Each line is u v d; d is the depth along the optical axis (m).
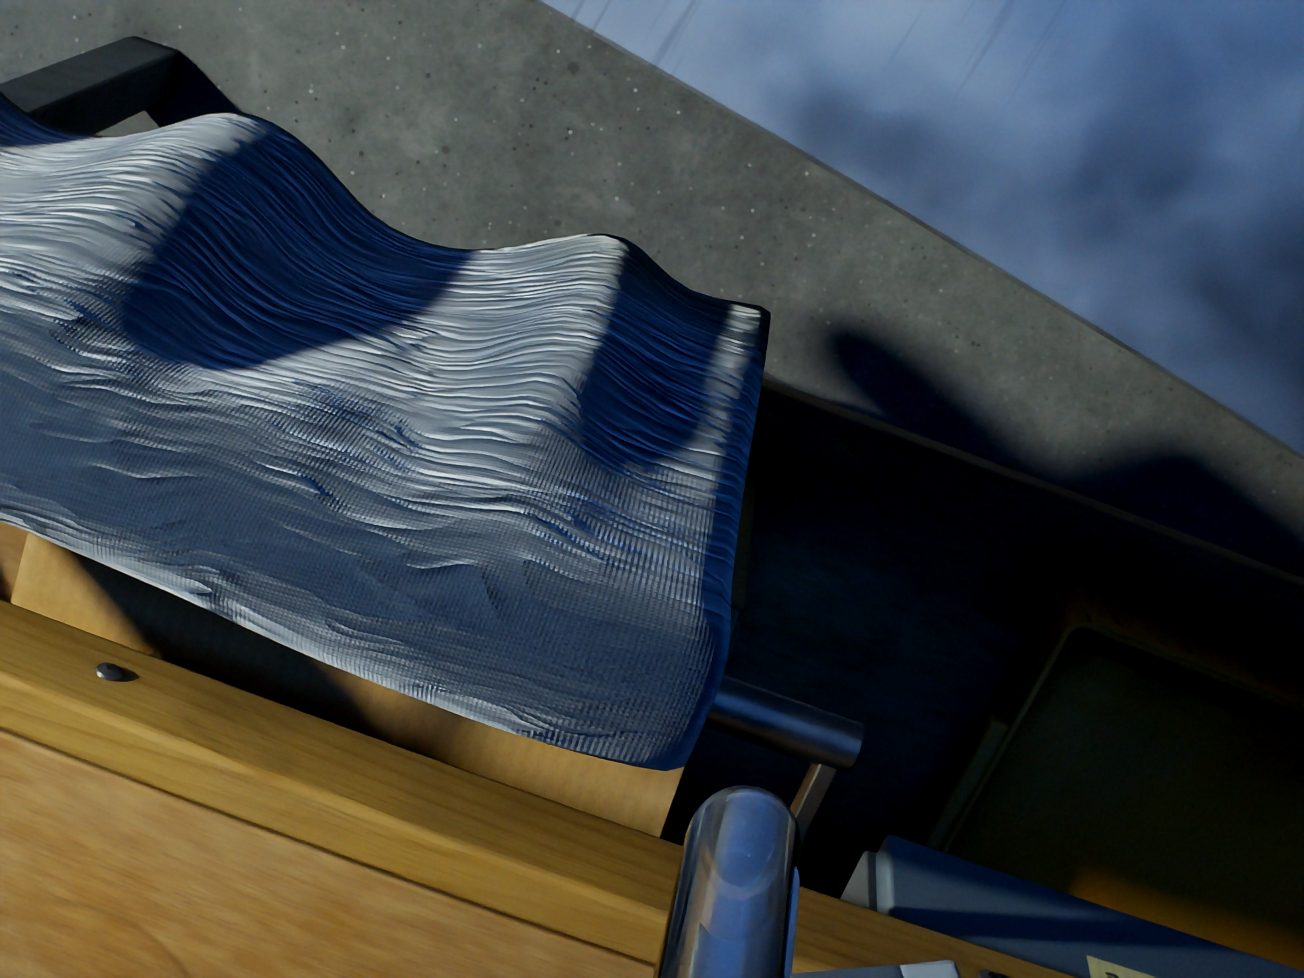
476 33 1.243
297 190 0.696
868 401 1.306
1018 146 0.420
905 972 0.150
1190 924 1.157
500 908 0.476
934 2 0.411
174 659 0.901
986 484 1.066
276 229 0.657
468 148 1.274
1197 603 1.076
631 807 0.898
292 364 0.573
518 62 1.247
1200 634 1.065
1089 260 0.428
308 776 0.475
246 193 0.657
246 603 0.498
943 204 0.428
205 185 0.637
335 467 0.515
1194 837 1.132
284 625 0.501
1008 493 1.066
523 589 0.494
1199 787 1.118
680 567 0.530
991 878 0.598
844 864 1.176
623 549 0.527
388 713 0.898
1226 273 0.425
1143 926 0.600
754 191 1.260
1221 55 0.406
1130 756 1.116
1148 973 0.573
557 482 0.544
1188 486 1.298
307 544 0.491
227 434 0.508
